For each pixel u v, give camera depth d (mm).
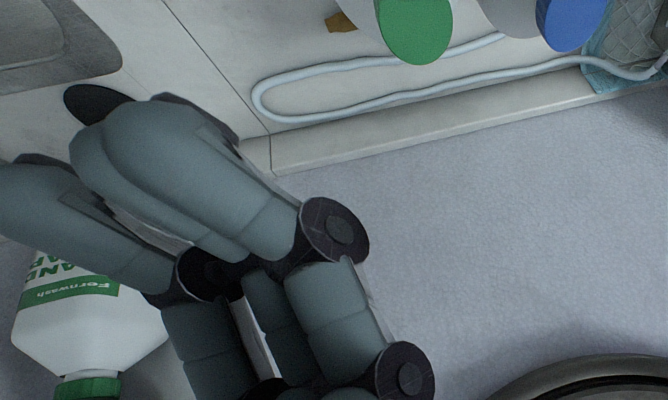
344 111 388
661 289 317
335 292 51
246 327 69
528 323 306
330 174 385
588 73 425
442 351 297
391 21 152
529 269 329
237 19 289
